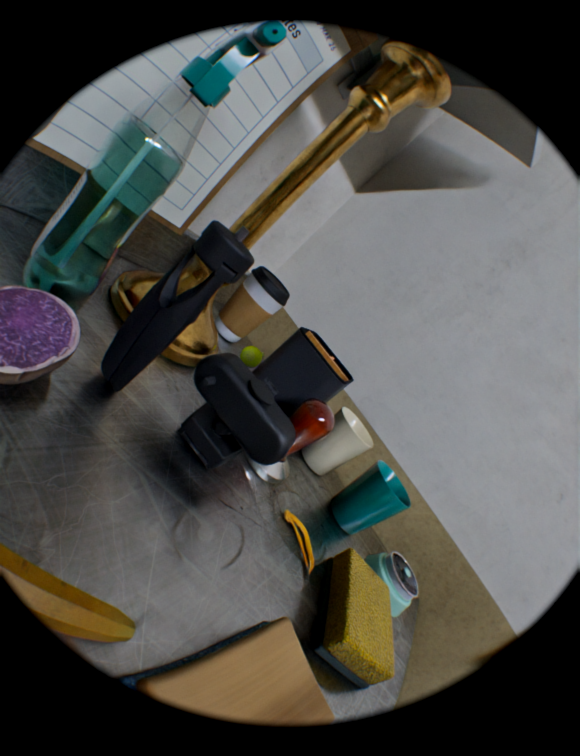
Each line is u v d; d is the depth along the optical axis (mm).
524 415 372
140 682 92
